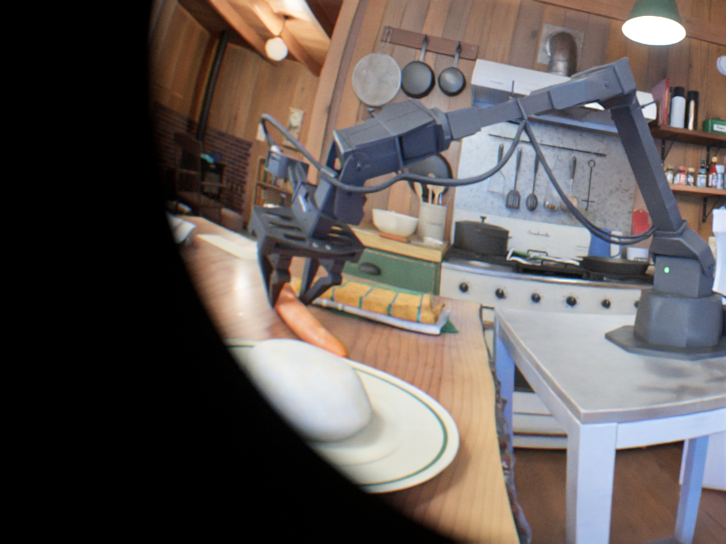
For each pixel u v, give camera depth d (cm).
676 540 58.6
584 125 258.4
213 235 44.2
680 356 51.3
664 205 62.5
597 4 281.8
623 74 57.4
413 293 63.4
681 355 51.3
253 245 52.3
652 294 60.5
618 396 35.9
